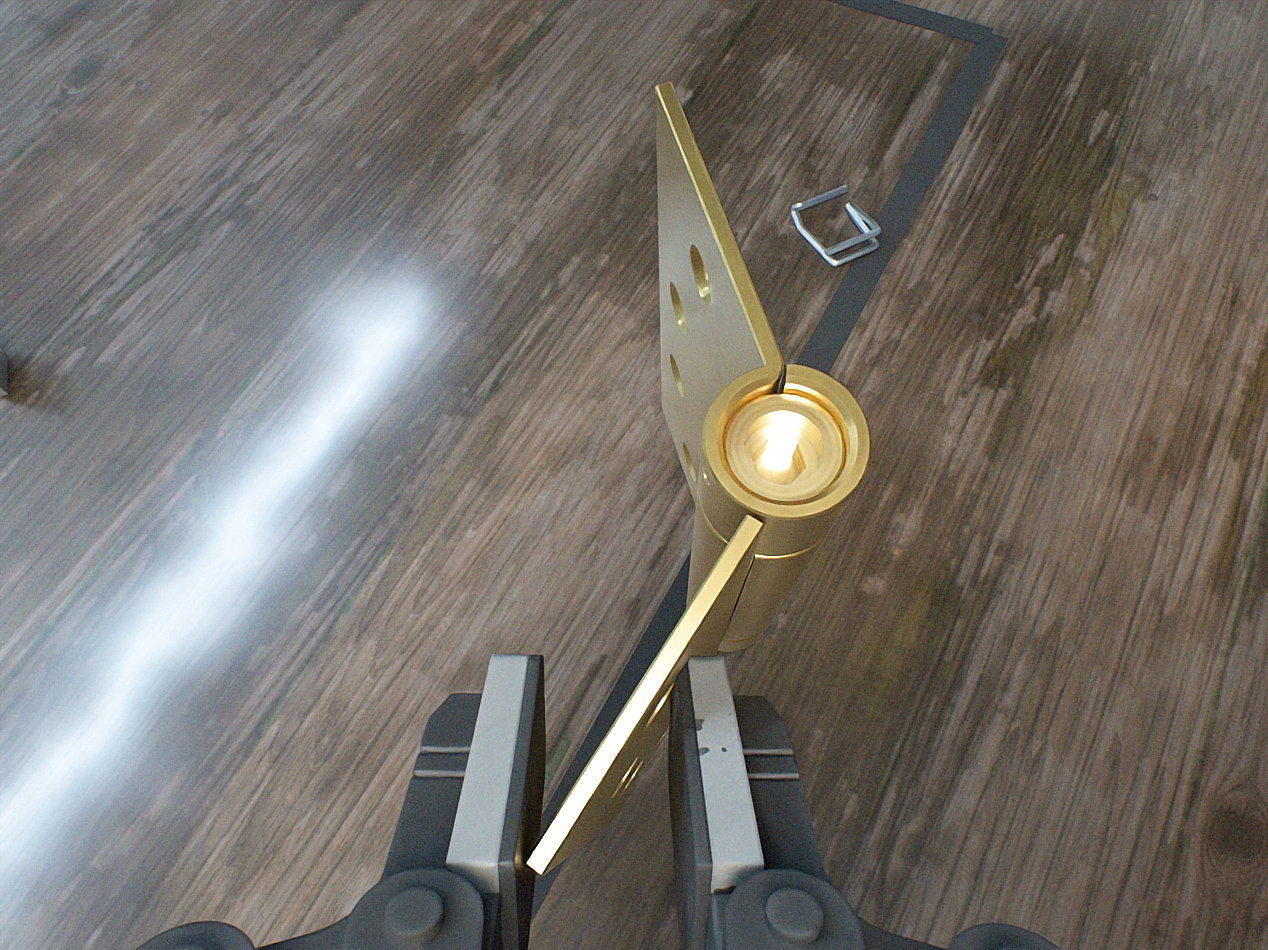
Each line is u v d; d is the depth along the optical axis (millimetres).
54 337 384
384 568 331
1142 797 286
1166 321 365
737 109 427
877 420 350
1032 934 76
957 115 419
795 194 402
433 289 387
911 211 395
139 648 321
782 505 104
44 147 435
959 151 410
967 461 341
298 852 289
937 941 271
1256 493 330
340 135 430
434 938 75
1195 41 436
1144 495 332
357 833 291
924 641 311
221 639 321
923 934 272
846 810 288
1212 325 363
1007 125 416
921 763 294
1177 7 447
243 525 341
